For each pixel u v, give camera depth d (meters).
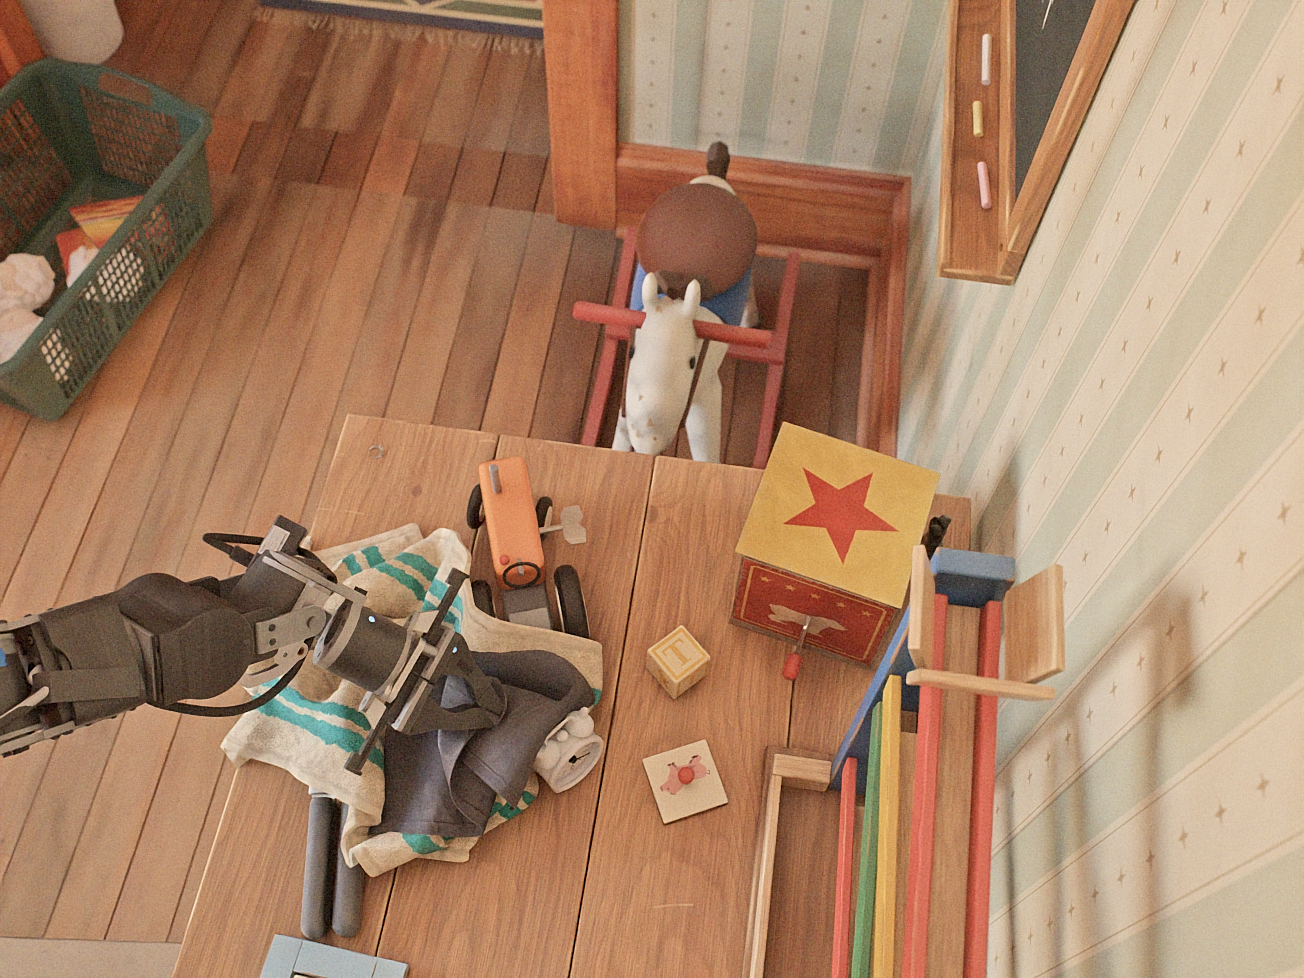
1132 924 0.698
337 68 2.536
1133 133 0.900
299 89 2.505
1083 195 1.013
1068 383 0.981
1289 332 0.602
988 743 0.680
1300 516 0.565
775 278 2.297
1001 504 1.153
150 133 2.228
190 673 0.866
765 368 2.199
